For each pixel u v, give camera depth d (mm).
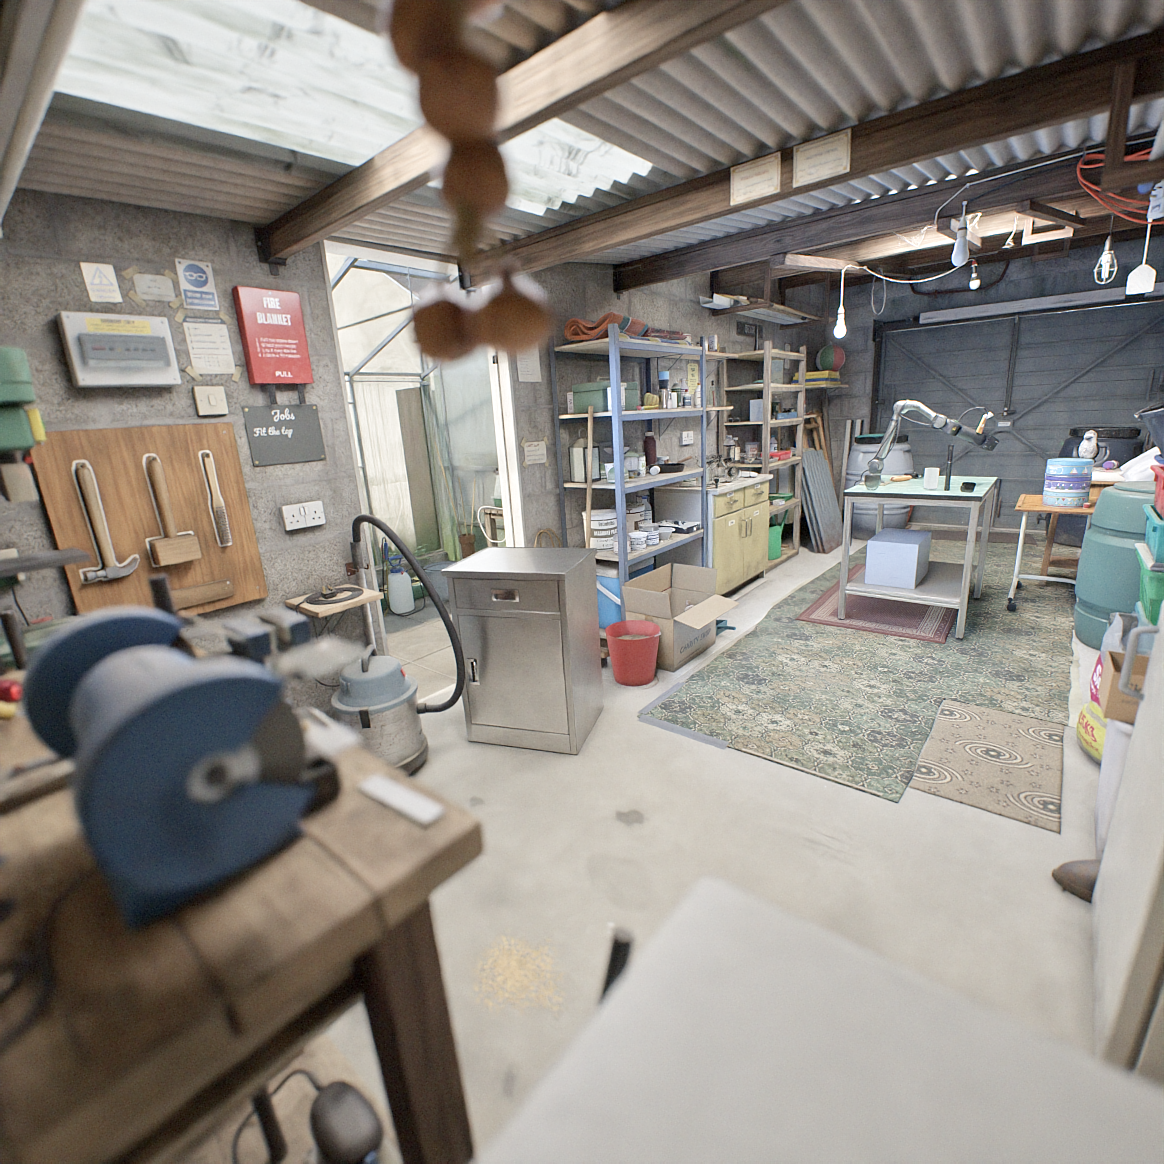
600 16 968
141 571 1711
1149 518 2277
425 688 2906
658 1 901
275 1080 952
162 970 435
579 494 3299
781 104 1376
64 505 1552
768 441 4238
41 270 1473
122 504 1654
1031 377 5120
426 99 332
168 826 410
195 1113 501
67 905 503
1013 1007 1196
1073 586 3768
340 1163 732
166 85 1085
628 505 3383
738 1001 419
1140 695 1213
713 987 431
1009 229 3026
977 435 3058
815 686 2655
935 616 3393
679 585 3307
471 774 2161
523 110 1108
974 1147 322
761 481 4045
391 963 572
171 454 1732
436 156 1284
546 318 364
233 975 429
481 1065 1160
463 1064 1164
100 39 944
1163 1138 316
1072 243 4652
